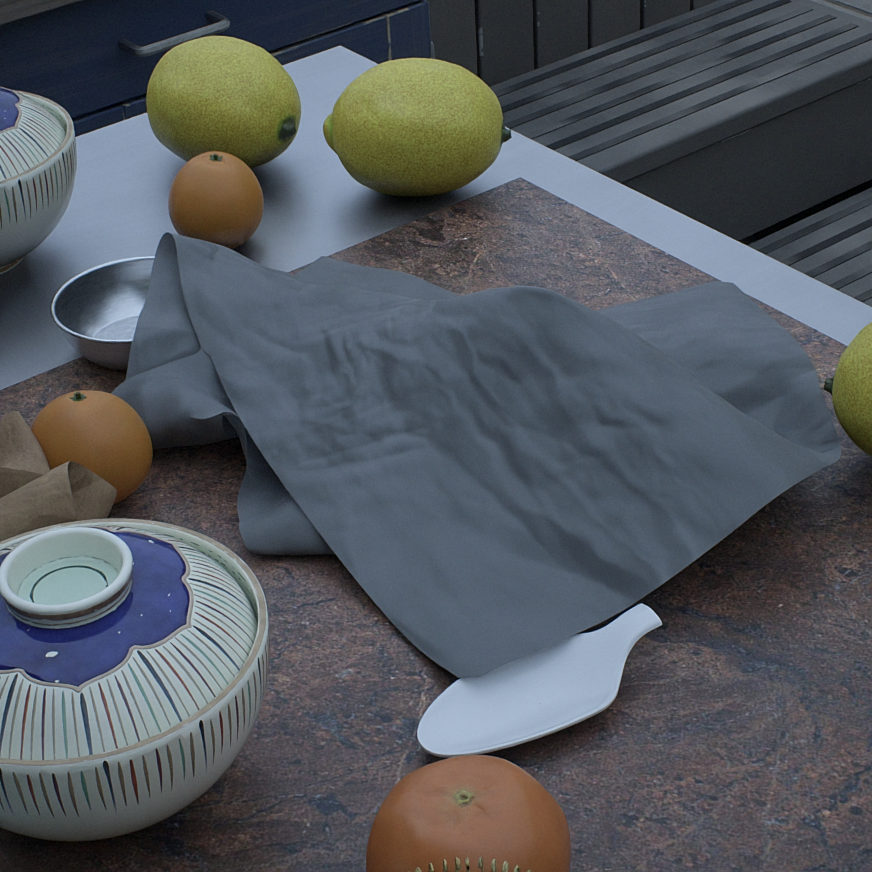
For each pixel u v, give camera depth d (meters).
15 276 0.981
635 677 0.703
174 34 1.798
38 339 0.928
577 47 2.624
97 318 0.930
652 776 0.661
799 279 0.937
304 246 0.991
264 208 1.029
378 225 1.006
